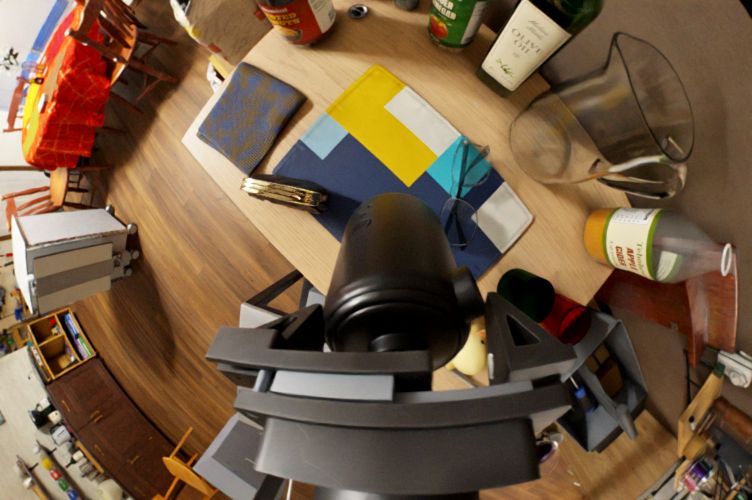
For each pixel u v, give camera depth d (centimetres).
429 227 14.9
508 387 6.6
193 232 129.8
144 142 123.0
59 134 63.5
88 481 78.4
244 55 68.8
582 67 23.3
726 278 13.9
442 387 36.1
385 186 31.5
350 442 5.9
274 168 32.2
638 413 72.4
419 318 10.5
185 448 175.3
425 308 10.4
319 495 5.6
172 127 119.8
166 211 129.4
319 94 30.3
